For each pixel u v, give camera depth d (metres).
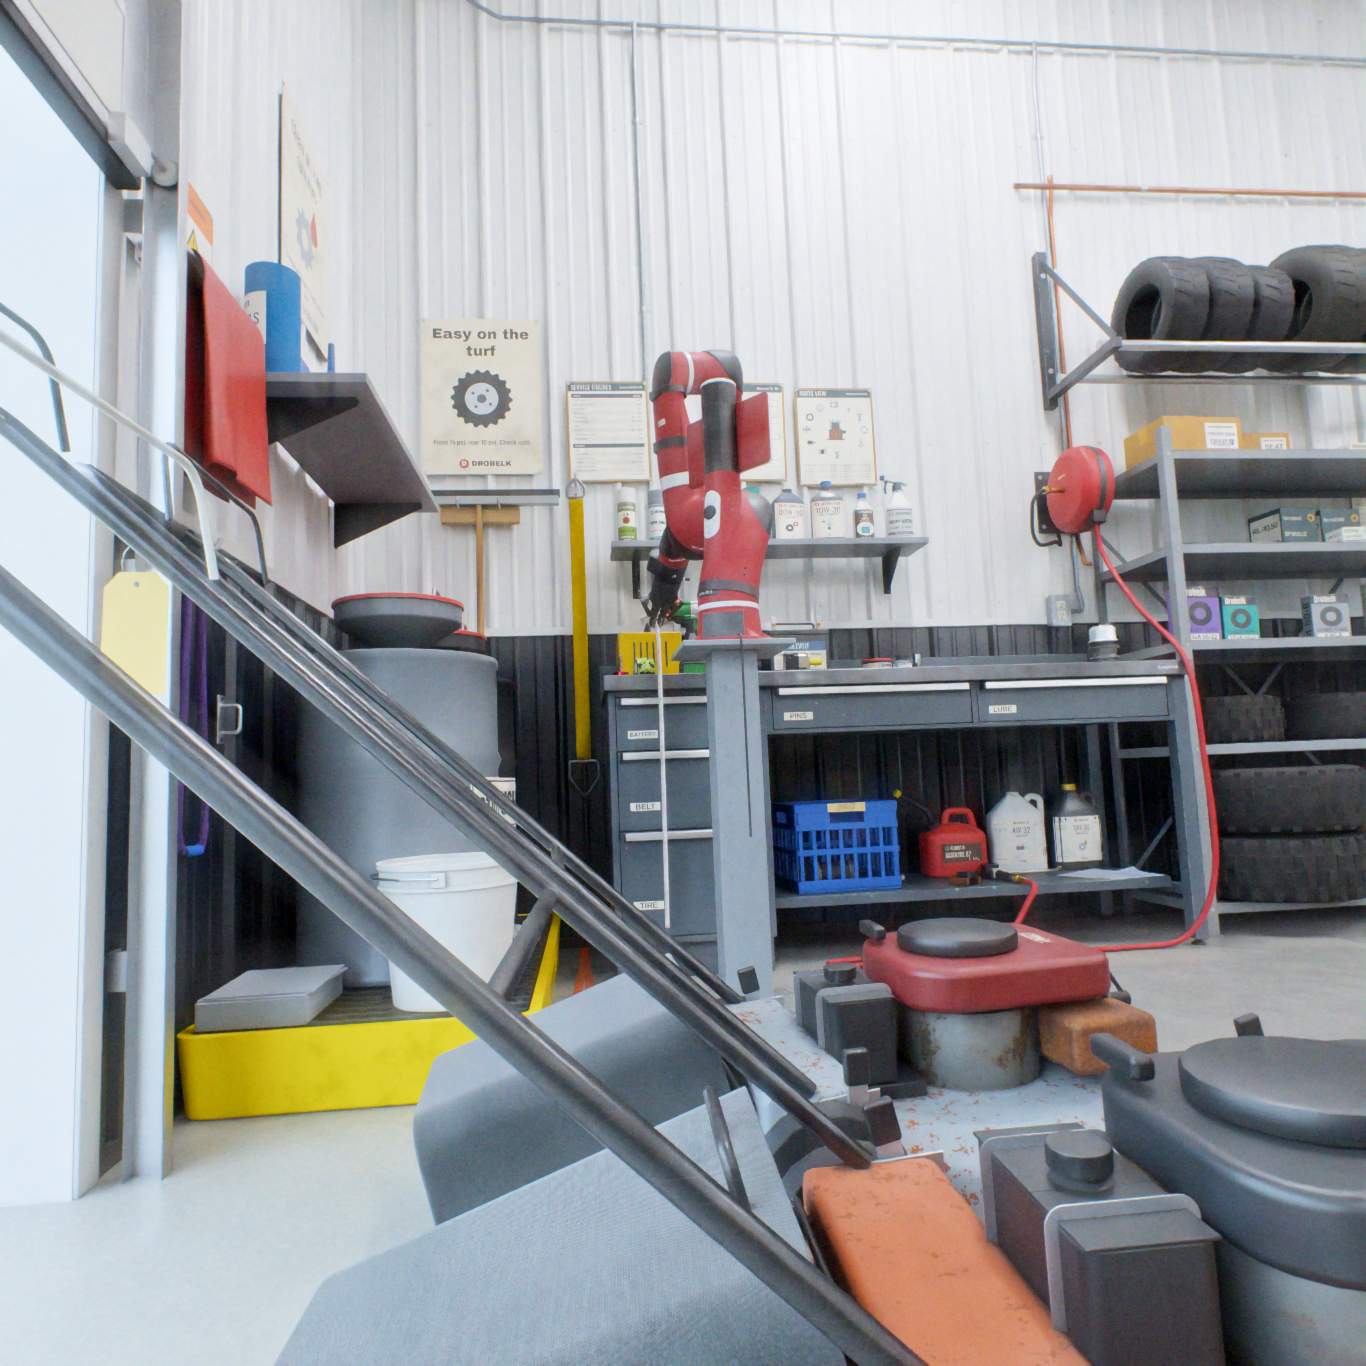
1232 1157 0.589
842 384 3.367
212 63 1.948
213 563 0.817
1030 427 3.423
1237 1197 0.573
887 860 2.859
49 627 0.431
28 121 1.422
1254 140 3.661
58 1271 1.081
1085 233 3.538
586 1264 0.584
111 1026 1.411
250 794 0.432
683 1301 0.508
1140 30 3.659
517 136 3.336
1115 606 3.387
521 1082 1.065
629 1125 0.431
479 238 3.280
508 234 3.291
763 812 1.909
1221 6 3.712
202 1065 1.559
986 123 3.543
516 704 3.116
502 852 0.826
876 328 3.404
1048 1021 1.198
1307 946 2.604
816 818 2.741
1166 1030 1.858
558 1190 0.706
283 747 2.273
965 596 3.329
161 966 1.382
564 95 3.369
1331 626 3.065
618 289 3.315
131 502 0.987
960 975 1.159
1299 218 3.644
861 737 3.232
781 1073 1.038
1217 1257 0.630
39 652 0.430
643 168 3.375
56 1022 1.292
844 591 3.284
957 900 3.207
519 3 3.391
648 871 2.529
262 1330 0.945
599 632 3.154
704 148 3.408
